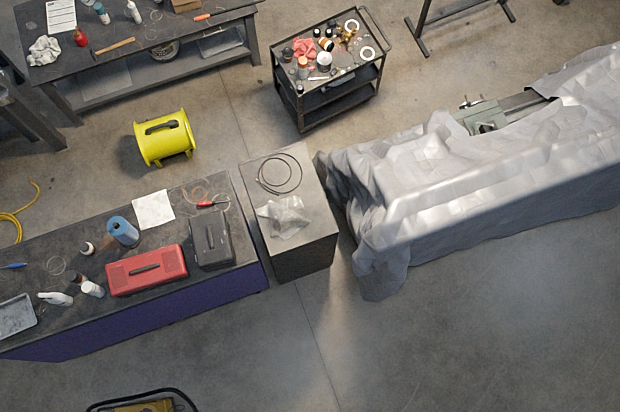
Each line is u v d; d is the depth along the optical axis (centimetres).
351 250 503.7
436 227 348.0
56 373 478.0
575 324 487.3
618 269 498.9
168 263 354.4
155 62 517.9
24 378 476.9
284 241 376.2
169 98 539.6
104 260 372.2
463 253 502.9
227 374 478.0
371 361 480.5
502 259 501.5
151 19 463.3
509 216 411.5
